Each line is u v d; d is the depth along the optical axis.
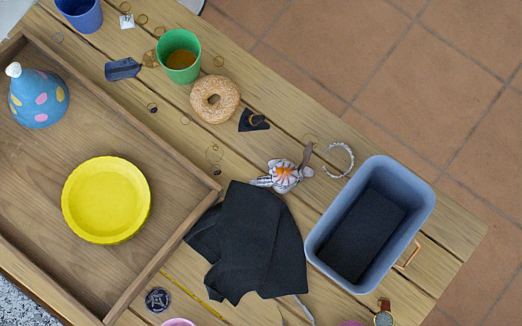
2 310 1.758
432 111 2.338
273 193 1.523
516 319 2.221
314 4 2.404
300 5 2.403
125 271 1.501
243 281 1.492
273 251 1.504
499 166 2.306
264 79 1.583
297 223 1.527
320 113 1.569
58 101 1.534
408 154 2.313
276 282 1.487
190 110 1.571
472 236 1.521
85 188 1.507
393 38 2.382
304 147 1.554
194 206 1.524
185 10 1.611
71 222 1.483
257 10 2.400
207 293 1.501
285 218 1.513
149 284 1.505
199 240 1.517
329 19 2.394
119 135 1.552
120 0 1.616
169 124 1.565
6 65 1.579
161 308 1.492
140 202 1.497
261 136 1.560
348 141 1.558
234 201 1.517
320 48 2.376
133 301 1.499
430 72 2.361
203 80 1.555
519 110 2.338
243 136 1.560
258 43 2.380
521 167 2.305
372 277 1.379
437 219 1.528
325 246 1.513
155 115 1.569
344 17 2.395
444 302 2.231
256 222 1.503
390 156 1.552
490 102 2.343
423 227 1.525
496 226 2.272
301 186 1.541
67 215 1.485
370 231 1.519
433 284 1.504
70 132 1.553
